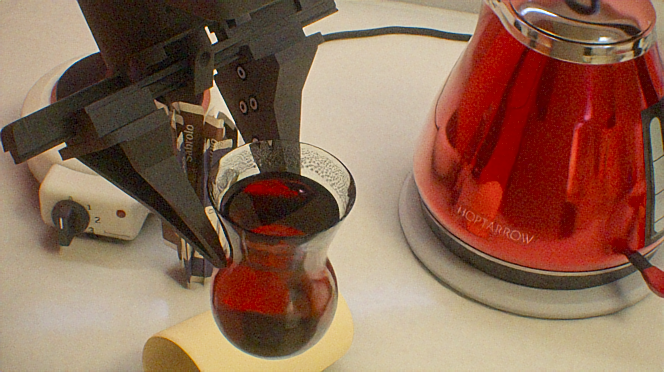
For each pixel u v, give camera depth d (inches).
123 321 36.19
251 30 24.67
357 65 46.03
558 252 35.88
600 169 35.04
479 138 35.80
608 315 37.44
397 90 45.05
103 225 37.76
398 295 37.59
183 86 24.00
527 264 36.33
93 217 37.65
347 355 35.74
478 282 37.35
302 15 25.08
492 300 37.12
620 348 36.48
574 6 34.58
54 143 22.45
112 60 23.20
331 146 42.53
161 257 38.20
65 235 37.19
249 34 23.95
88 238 38.62
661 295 35.43
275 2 24.79
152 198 24.06
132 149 22.22
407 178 40.87
